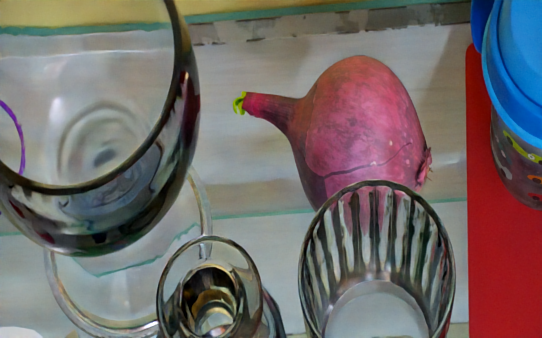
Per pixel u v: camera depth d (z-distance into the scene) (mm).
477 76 822
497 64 694
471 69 824
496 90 704
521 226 791
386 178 748
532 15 690
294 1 848
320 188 756
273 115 781
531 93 684
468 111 816
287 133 778
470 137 810
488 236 790
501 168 767
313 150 754
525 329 771
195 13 855
